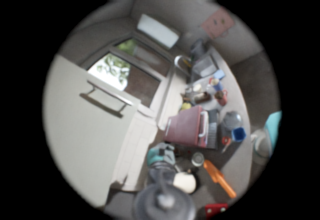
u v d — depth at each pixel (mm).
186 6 544
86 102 164
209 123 438
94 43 435
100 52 497
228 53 1006
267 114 423
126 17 785
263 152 293
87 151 134
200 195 236
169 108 745
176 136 338
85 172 107
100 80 200
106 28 527
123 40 725
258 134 456
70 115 126
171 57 1125
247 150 194
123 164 400
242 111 295
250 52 684
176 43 1291
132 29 774
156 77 837
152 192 54
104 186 121
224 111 409
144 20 637
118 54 622
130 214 281
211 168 299
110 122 196
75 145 117
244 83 862
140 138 522
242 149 218
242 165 178
